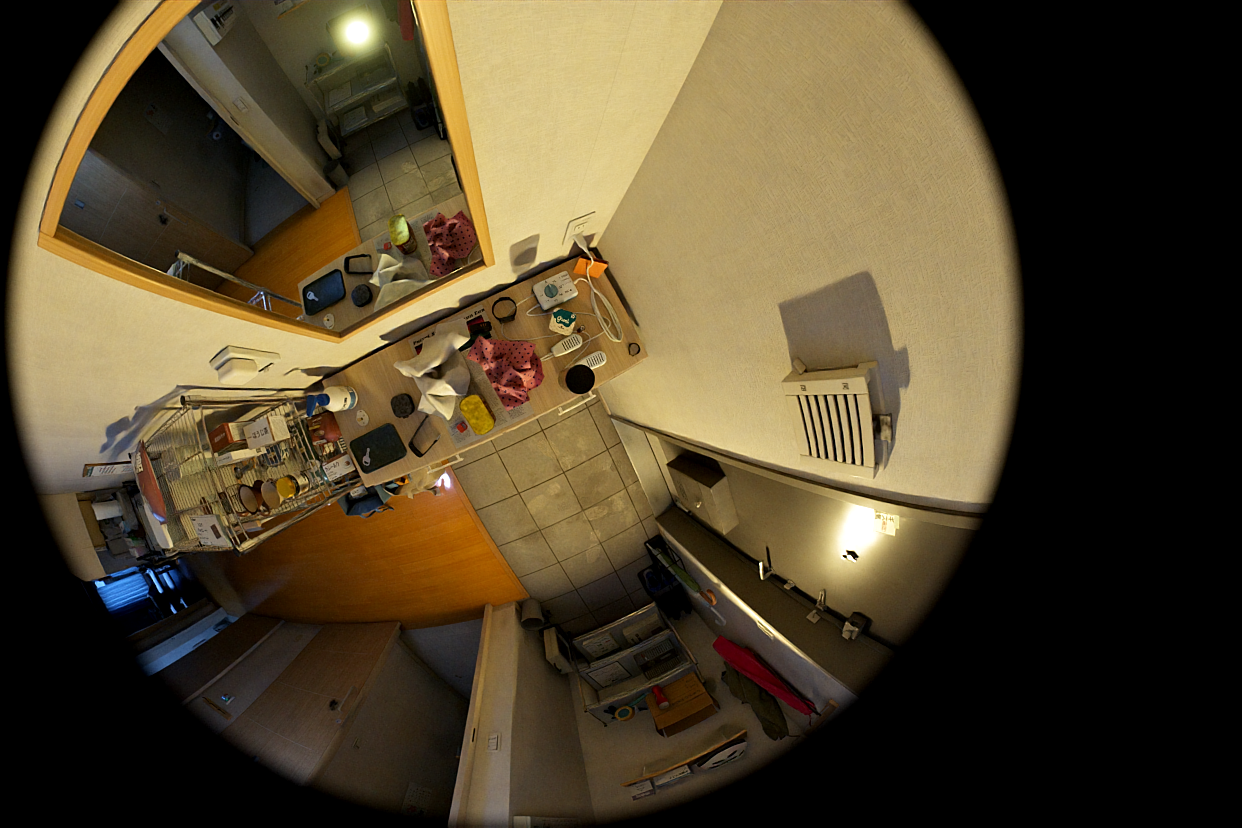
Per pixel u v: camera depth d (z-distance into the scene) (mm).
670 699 495
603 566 1492
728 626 725
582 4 152
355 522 1556
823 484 272
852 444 199
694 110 304
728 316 454
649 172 483
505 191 416
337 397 690
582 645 1222
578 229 665
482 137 291
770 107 192
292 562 1453
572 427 1676
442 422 778
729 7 136
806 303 273
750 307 390
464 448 764
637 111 333
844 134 121
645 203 547
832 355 245
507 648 991
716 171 335
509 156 343
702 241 442
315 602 1377
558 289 797
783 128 193
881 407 155
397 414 761
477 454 1653
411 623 1387
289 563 1448
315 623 1315
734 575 736
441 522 1570
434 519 1574
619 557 1501
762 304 361
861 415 180
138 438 327
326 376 818
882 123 68
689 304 561
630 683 861
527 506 1590
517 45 186
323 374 785
